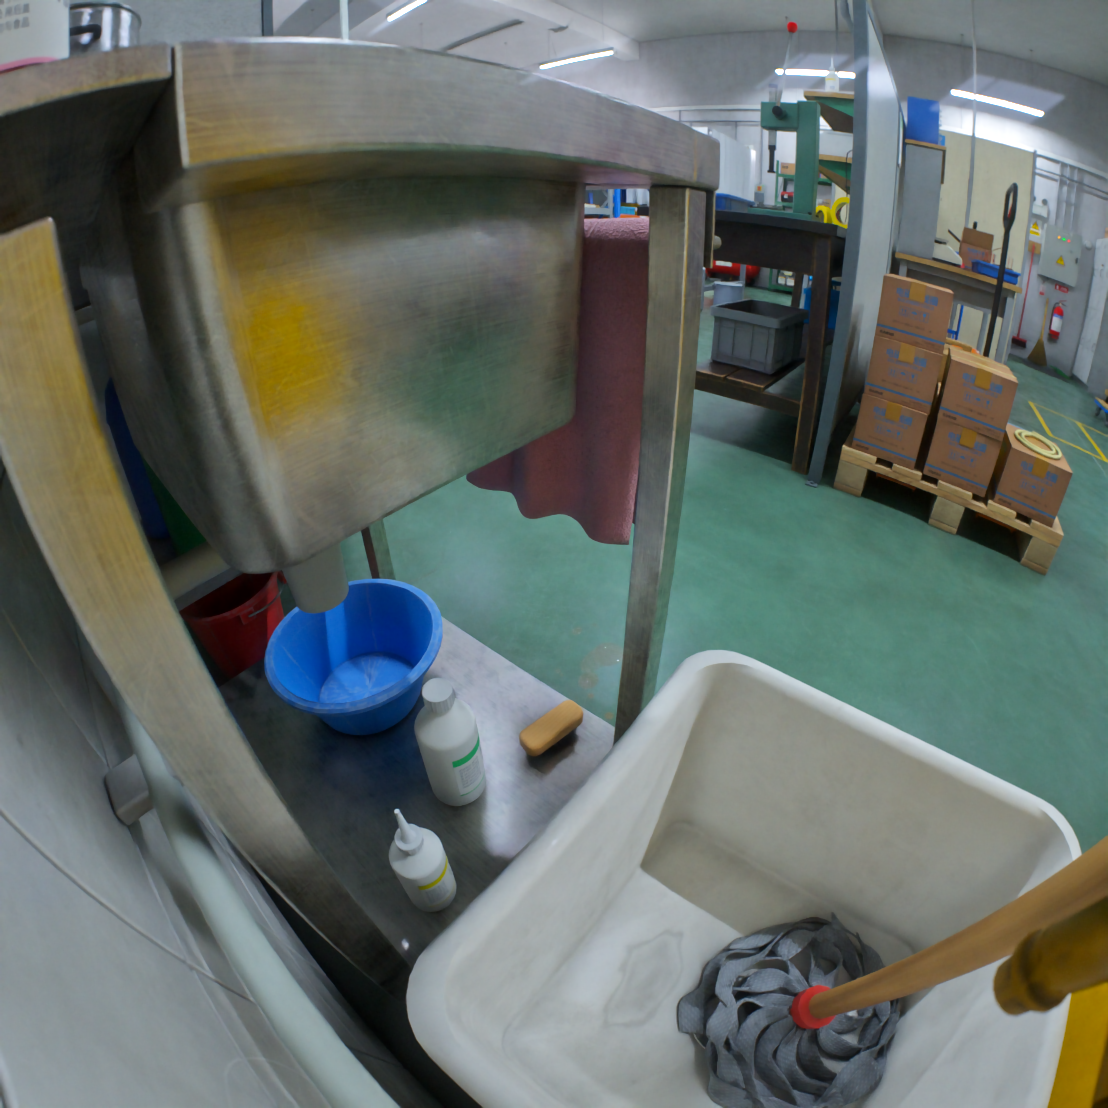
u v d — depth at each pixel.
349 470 0.275
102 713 0.318
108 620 0.133
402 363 0.275
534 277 0.326
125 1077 0.069
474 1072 0.203
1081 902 0.102
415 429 0.301
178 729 0.164
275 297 0.204
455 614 1.134
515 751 0.672
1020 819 0.284
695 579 1.205
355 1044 0.343
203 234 0.167
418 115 0.146
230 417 0.214
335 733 0.695
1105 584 1.071
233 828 0.196
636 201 4.223
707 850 0.549
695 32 5.164
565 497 0.636
